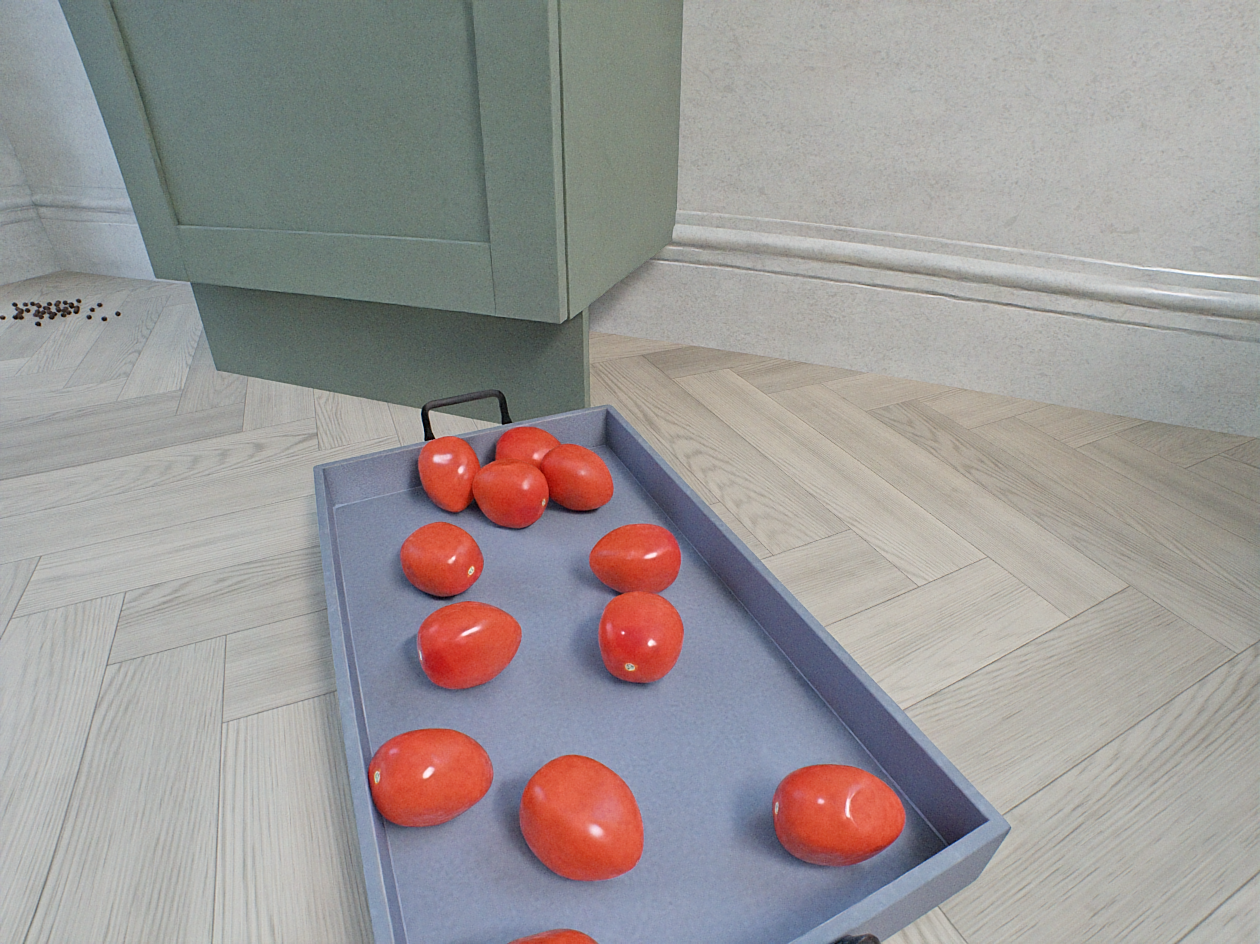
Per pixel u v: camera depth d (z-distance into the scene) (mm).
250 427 782
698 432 769
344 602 495
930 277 829
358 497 628
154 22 629
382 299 693
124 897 327
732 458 721
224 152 680
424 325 753
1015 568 563
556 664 463
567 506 605
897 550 587
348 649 432
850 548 590
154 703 436
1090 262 755
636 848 320
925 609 522
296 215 688
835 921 275
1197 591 531
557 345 704
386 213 647
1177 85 650
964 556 578
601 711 429
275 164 664
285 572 559
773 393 857
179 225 754
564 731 415
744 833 356
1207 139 662
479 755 354
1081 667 464
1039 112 706
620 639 424
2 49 1210
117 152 725
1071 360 808
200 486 671
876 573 561
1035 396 847
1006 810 372
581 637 485
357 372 827
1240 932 314
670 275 953
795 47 764
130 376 918
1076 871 339
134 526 610
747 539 603
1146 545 586
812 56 763
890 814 318
